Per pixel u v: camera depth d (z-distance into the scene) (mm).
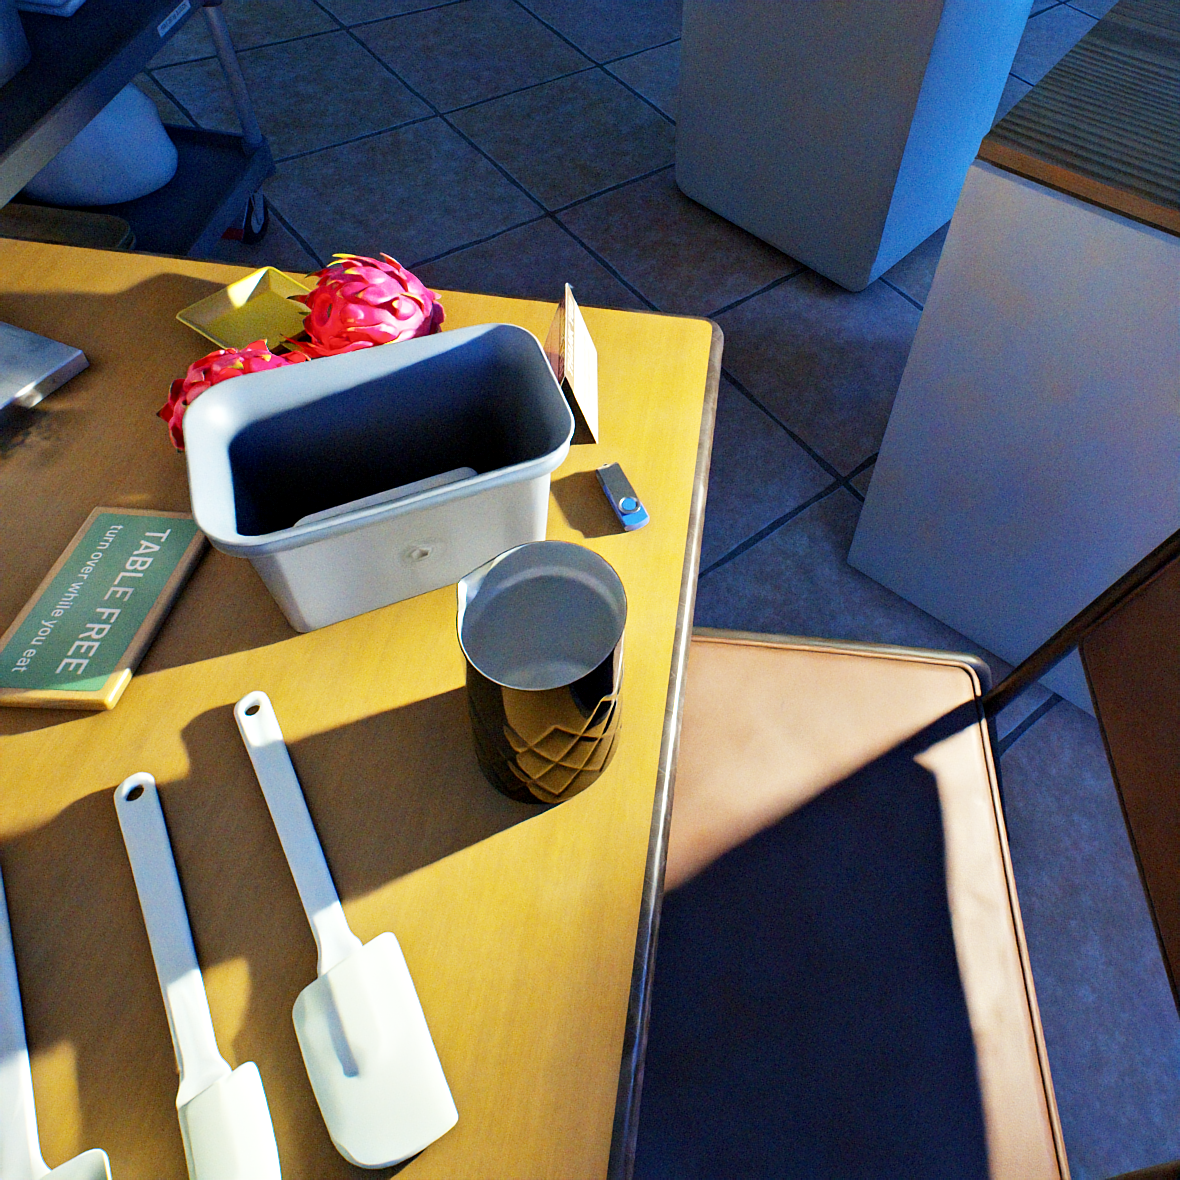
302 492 715
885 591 1584
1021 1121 761
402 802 618
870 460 1770
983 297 1161
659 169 2338
